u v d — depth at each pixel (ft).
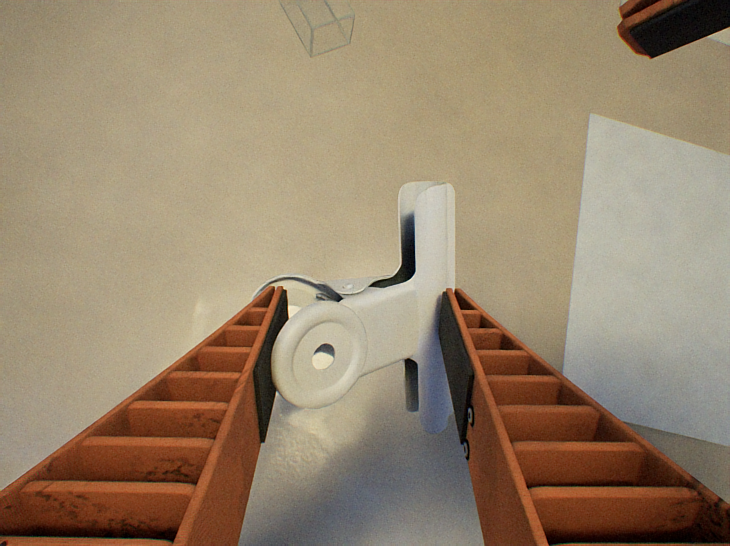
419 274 0.460
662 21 0.267
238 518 0.299
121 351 1.264
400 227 0.481
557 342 1.448
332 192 1.461
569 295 1.492
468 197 1.524
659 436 1.422
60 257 1.300
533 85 1.668
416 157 1.532
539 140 1.616
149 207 1.369
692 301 1.548
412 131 1.553
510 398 0.331
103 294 1.293
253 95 1.503
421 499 1.282
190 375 0.325
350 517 1.246
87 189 1.356
